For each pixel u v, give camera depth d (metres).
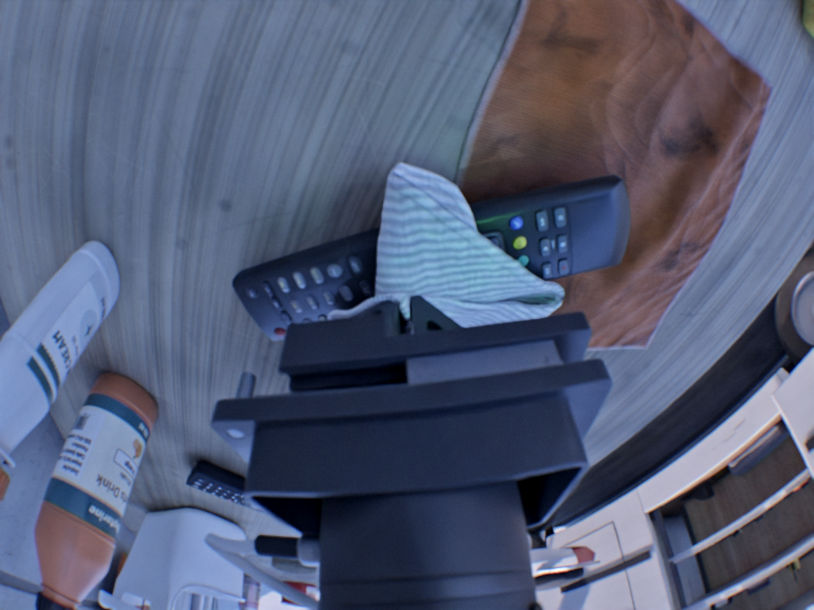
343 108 0.146
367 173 0.167
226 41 0.120
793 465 1.129
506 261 0.154
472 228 0.143
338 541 0.074
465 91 0.143
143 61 0.118
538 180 0.169
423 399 0.086
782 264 0.201
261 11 0.114
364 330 0.104
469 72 0.137
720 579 1.232
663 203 0.171
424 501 0.074
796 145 0.135
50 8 0.079
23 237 0.165
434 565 0.063
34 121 0.119
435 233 0.144
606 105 0.142
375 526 0.072
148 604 0.653
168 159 0.152
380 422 0.087
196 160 0.155
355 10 0.118
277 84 0.137
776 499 0.966
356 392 0.090
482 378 0.088
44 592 0.109
